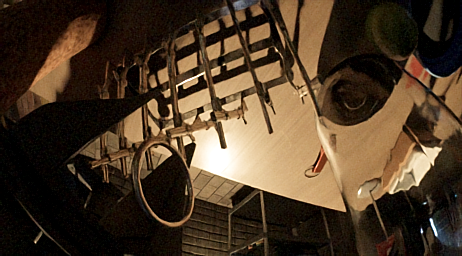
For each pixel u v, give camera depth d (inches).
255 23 6.26
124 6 5.65
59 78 7.33
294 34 6.42
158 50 6.90
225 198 67.69
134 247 2.67
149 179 4.45
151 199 3.63
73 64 6.95
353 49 6.53
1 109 2.23
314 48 6.70
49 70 3.92
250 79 7.69
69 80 7.46
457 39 4.33
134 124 9.21
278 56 7.02
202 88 7.98
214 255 55.09
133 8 5.75
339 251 50.33
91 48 6.59
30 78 3.02
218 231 62.32
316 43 6.57
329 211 62.92
